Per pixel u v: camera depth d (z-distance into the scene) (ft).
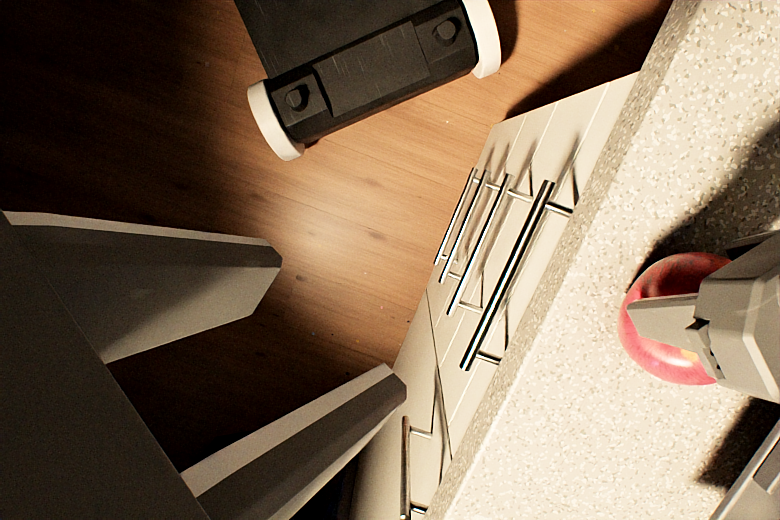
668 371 0.726
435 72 2.956
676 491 1.003
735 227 0.842
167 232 0.248
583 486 1.006
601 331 0.905
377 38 2.915
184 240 0.253
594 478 0.999
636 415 0.954
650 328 0.692
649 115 0.794
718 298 0.502
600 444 0.975
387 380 0.278
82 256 0.190
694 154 0.809
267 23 2.973
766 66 0.766
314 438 0.186
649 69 0.848
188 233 0.264
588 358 0.921
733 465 0.982
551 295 0.918
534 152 1.871
